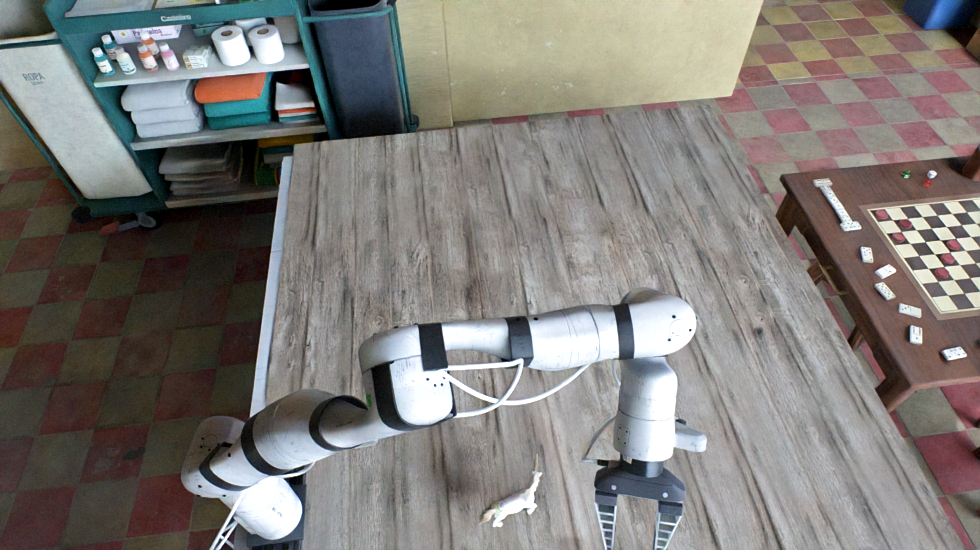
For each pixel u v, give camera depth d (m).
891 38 3.589
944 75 3.351
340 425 0.691
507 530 1.143
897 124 3.097
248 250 2.662
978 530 1.876
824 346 1.375
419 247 1.586
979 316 1.493
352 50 2.173
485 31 2.813
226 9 1.965
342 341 1.412
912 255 1.617
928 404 2.141
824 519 1.142
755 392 1.308
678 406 1.292
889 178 1.802
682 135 1.842
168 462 2.072
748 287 1.482
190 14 1.963
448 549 1.125
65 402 2.221
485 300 1.475
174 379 2.271
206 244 2.689
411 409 0.628
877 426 1.253
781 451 1.226
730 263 1.530
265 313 1.470
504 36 2.844
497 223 1.633
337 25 2.093
